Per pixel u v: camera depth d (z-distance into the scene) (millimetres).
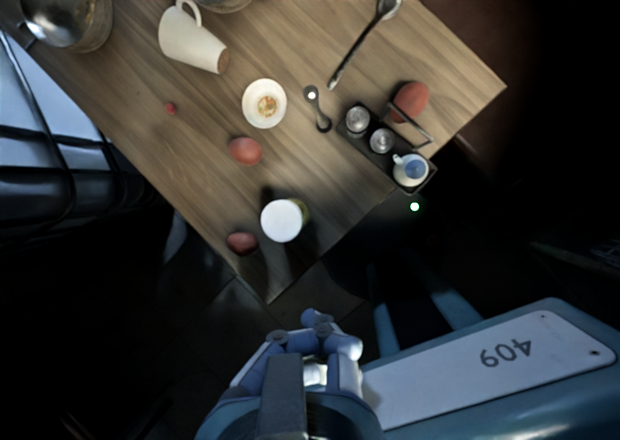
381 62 485
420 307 567
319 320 179
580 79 647
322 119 453
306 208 533
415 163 429
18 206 785
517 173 704
